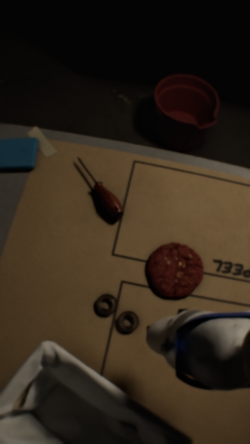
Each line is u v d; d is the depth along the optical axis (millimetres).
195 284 602
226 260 630
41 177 687
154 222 656
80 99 1905
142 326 584
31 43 2099
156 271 607
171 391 543
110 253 632
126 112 1873
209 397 538
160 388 545
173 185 685
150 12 1458
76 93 1922
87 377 422
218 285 612
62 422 502
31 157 687
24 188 678
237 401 534
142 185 684
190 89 1711
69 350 566
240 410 528
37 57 2043
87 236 643
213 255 633
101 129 1827
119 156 708
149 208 666
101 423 510
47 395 511
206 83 1634
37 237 641
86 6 1486
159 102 1716
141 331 581
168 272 607
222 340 324
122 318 582
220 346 322
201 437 511
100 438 499
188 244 641
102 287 609
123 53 1728
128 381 549
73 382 463
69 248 634
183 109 1855
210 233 649
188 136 1664
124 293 605
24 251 630
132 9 1461
